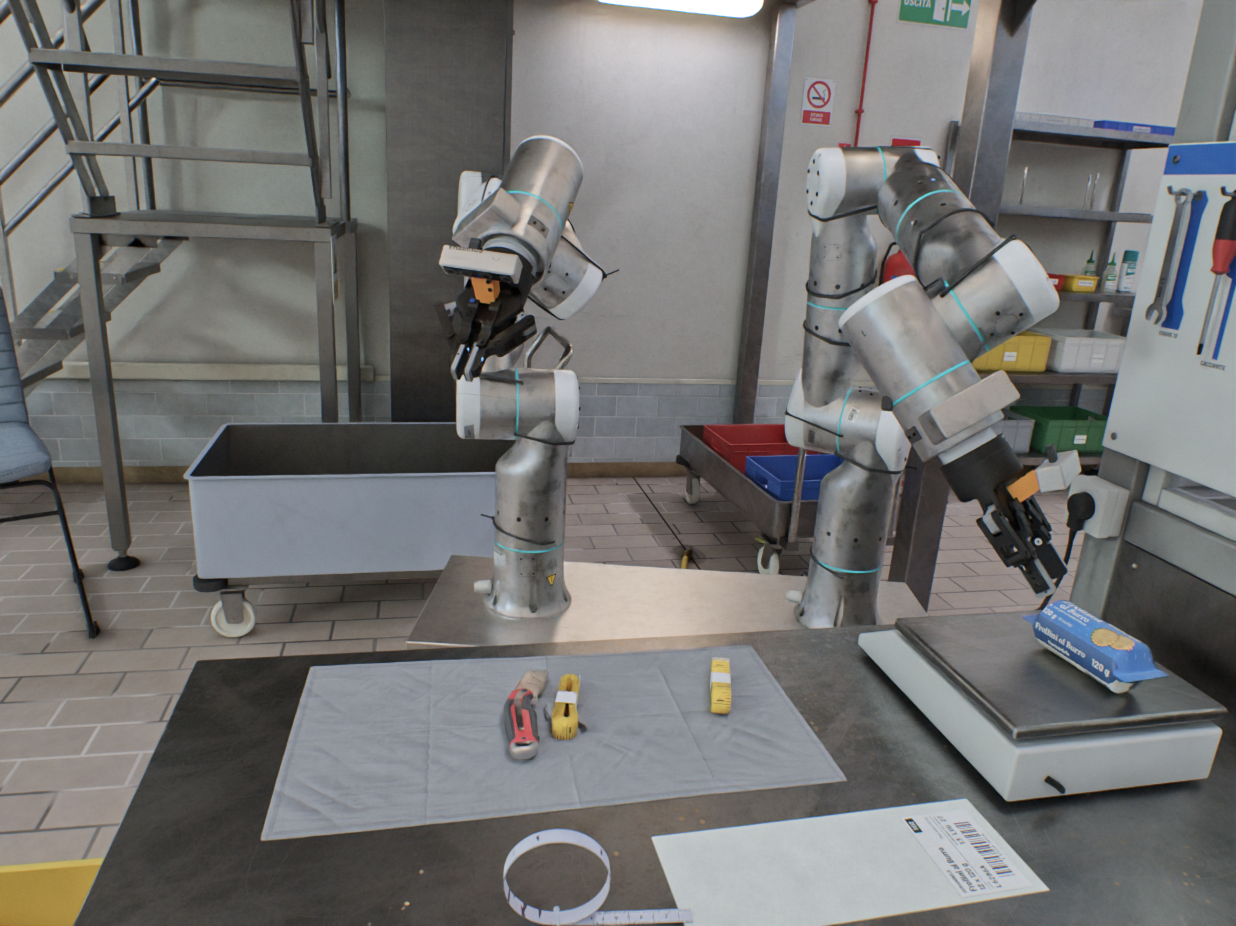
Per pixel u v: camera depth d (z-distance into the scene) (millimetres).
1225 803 856
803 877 732
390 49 2698
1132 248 4409
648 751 890
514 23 3505
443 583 1626
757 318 4014
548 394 1420
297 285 3637
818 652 1110
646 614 1552
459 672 1015
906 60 3879
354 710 929
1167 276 1118
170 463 3742
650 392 4099
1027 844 786
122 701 2192
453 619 1493
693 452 3700
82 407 3599
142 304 3534
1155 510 1200
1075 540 3707
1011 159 4126
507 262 976
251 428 2862
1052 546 950
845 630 1173
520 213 1064
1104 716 838
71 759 1963
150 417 3668
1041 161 4161
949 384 916
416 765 847
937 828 799
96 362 2717
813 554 1535
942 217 1079
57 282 2883
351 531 2473
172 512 3434
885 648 1048
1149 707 857
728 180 3878
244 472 2900
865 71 3829
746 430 3767
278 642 2520
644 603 1594
